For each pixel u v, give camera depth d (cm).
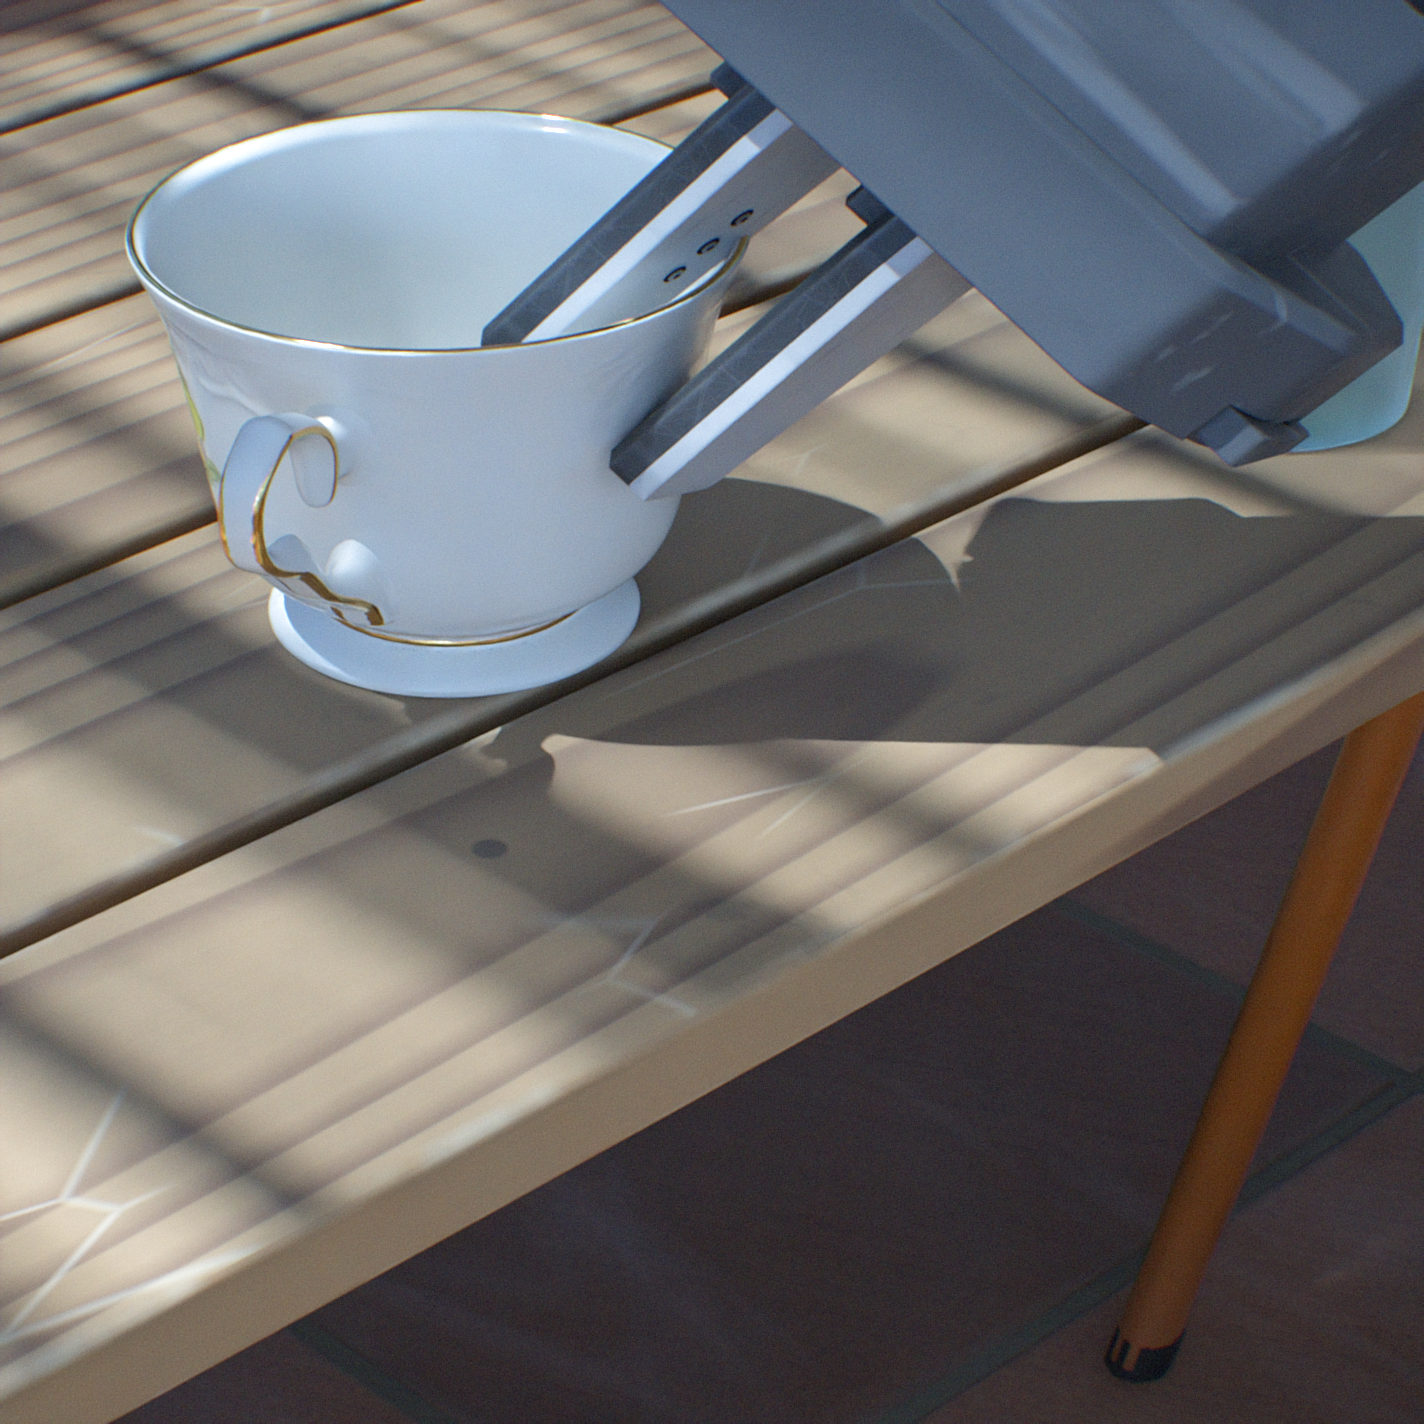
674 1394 130.3
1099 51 41.4
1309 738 52.3
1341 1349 132.6
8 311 60.4
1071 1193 139.8
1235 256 41.7
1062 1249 137.1
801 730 50.2
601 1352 132.1
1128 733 50.2
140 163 65.3
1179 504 55.4
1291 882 118.3
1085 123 41.6
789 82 42.8
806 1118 143.4
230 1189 42.0
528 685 50.8
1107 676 51.4
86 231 62.9
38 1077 43.7
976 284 42.4
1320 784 163.3
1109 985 150.7
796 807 48.6
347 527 47.8
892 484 55.8
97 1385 40.4
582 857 47.6
